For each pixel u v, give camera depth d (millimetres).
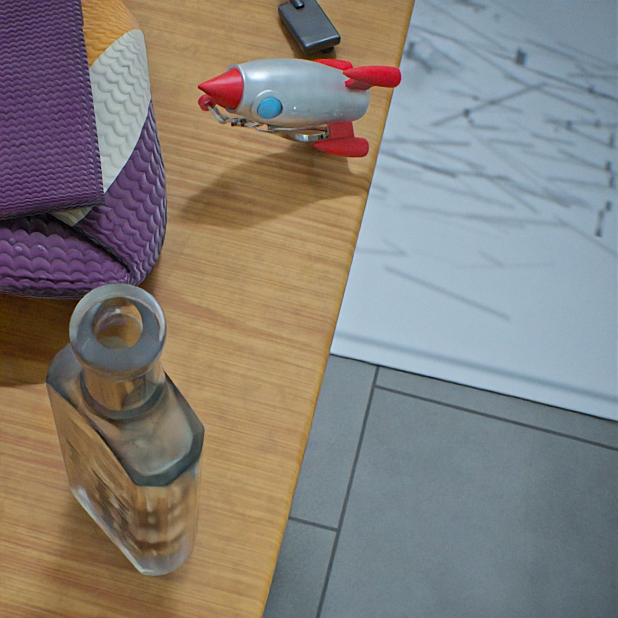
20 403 463
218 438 460
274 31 518
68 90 453
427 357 1333
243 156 498
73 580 442
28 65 456
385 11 523
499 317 1350
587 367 1332
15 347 471
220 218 489
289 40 517
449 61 1458
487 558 1268
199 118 504
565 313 1352
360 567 1264
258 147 500
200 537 448
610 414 1314
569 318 1350
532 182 1405
